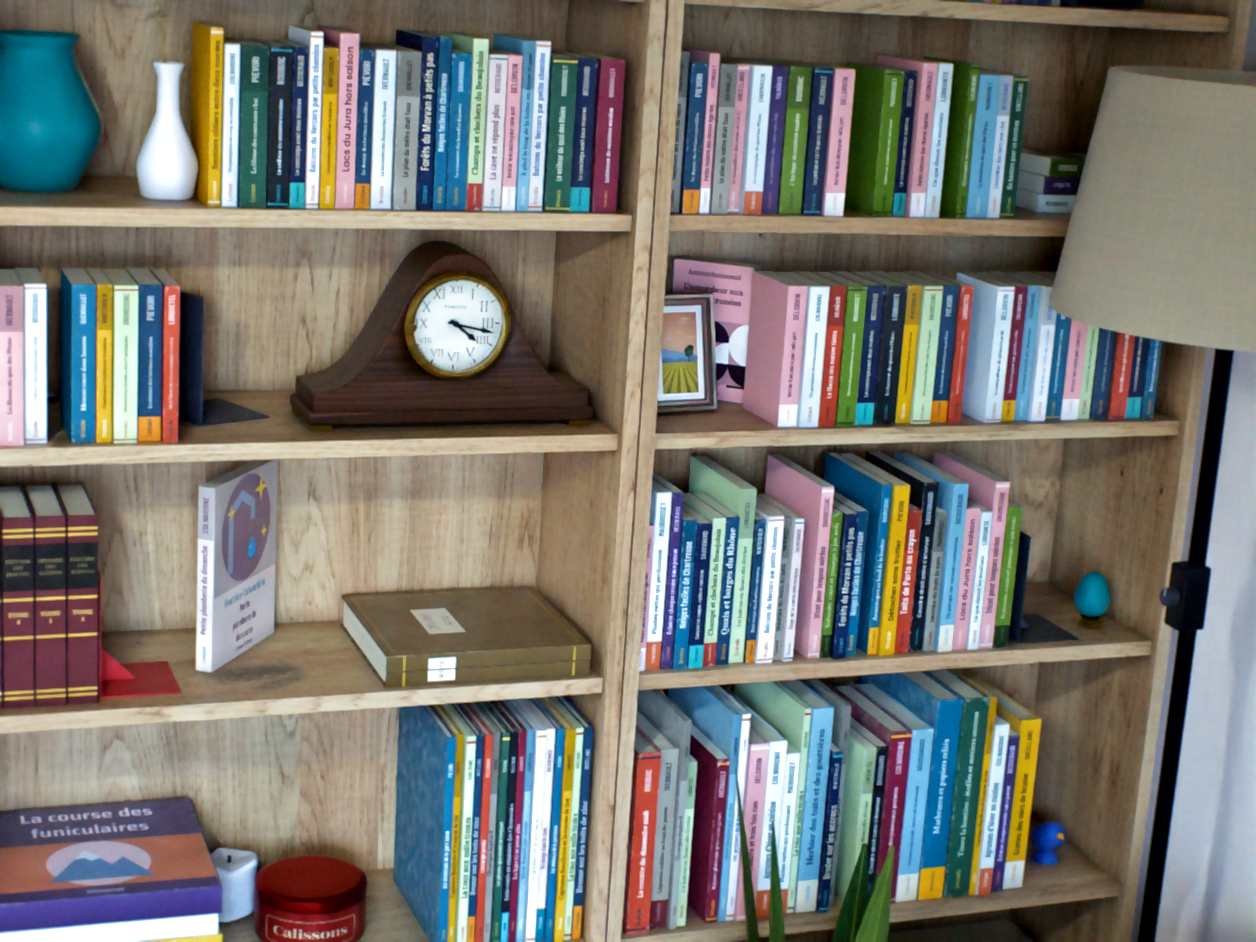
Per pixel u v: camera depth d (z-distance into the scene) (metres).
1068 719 3.159
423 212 2.446
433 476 2.822
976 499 2.867
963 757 2.908
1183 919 3.022
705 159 2.565
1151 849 2.690
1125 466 3.004
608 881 2.733
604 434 2.592
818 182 2.625
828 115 2.607
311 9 2.618
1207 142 2.331
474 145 2.463
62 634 2.446
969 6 2.619
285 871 2.739
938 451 2.968
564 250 2.769
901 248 2.978
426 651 2.606
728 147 2.567
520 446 2.558
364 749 2.884
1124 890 3.033
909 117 2.651
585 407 2.621
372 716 2.877
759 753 2.793
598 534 2.677
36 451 2.361
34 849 2.623
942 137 2.662
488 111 2.456
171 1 2.558
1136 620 2.989
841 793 2.862
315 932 2.675
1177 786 3.028
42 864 2.584
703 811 2.831
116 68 2.555
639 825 2.756
